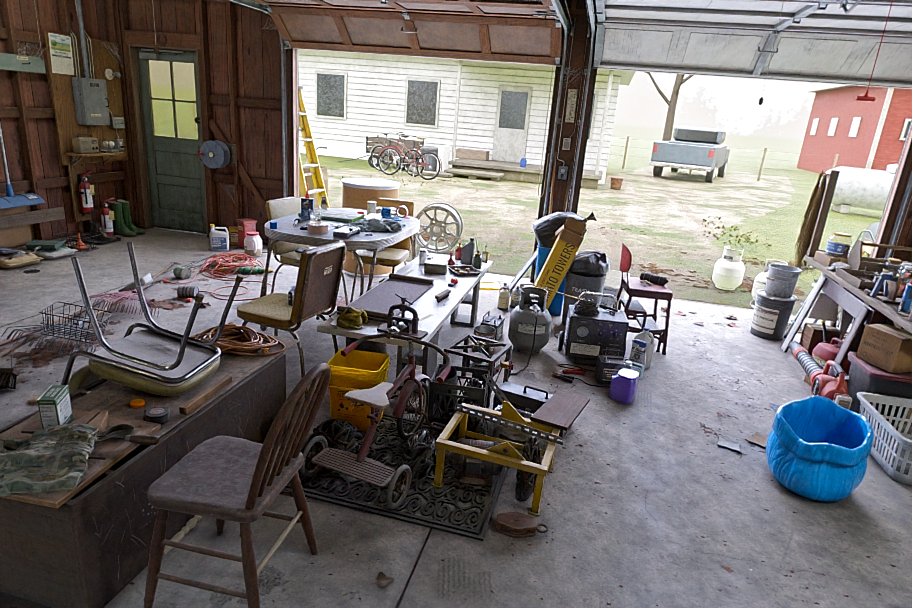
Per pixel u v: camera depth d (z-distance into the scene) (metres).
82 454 1.866
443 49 5.599
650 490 2.797
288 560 2.192
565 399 3.194
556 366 4.116
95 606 1.893
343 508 2.497
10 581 1.920
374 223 4.349
